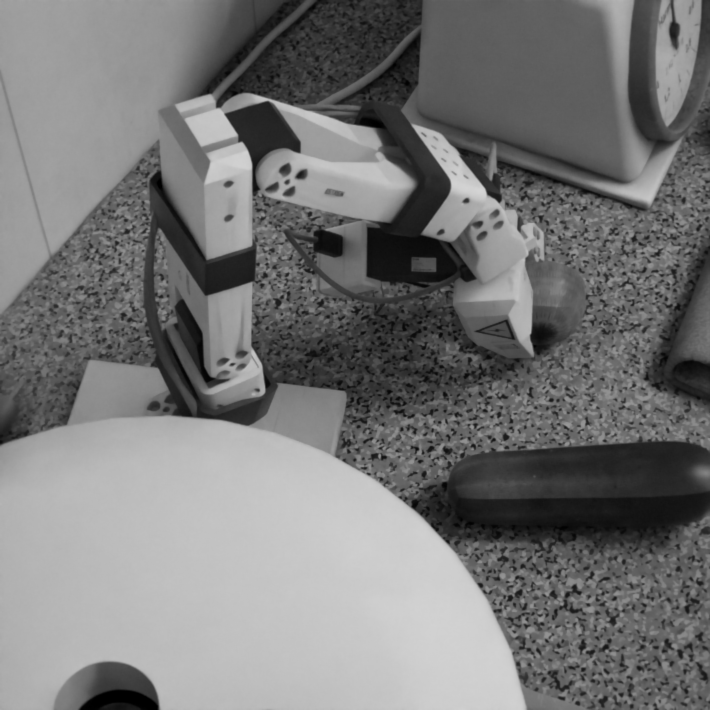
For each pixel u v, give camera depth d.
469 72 0.946
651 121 0.920
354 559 0.504
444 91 0.970
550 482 0.789
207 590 0.493
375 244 0.800
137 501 0.518
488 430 0.859
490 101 0.957
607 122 0.924
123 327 0.911
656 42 0.886
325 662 0.478
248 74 1.046
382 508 0.535
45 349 0.902
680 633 0.777
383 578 0.502
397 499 0.546
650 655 0.770
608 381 0.877
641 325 0.902
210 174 0.620
